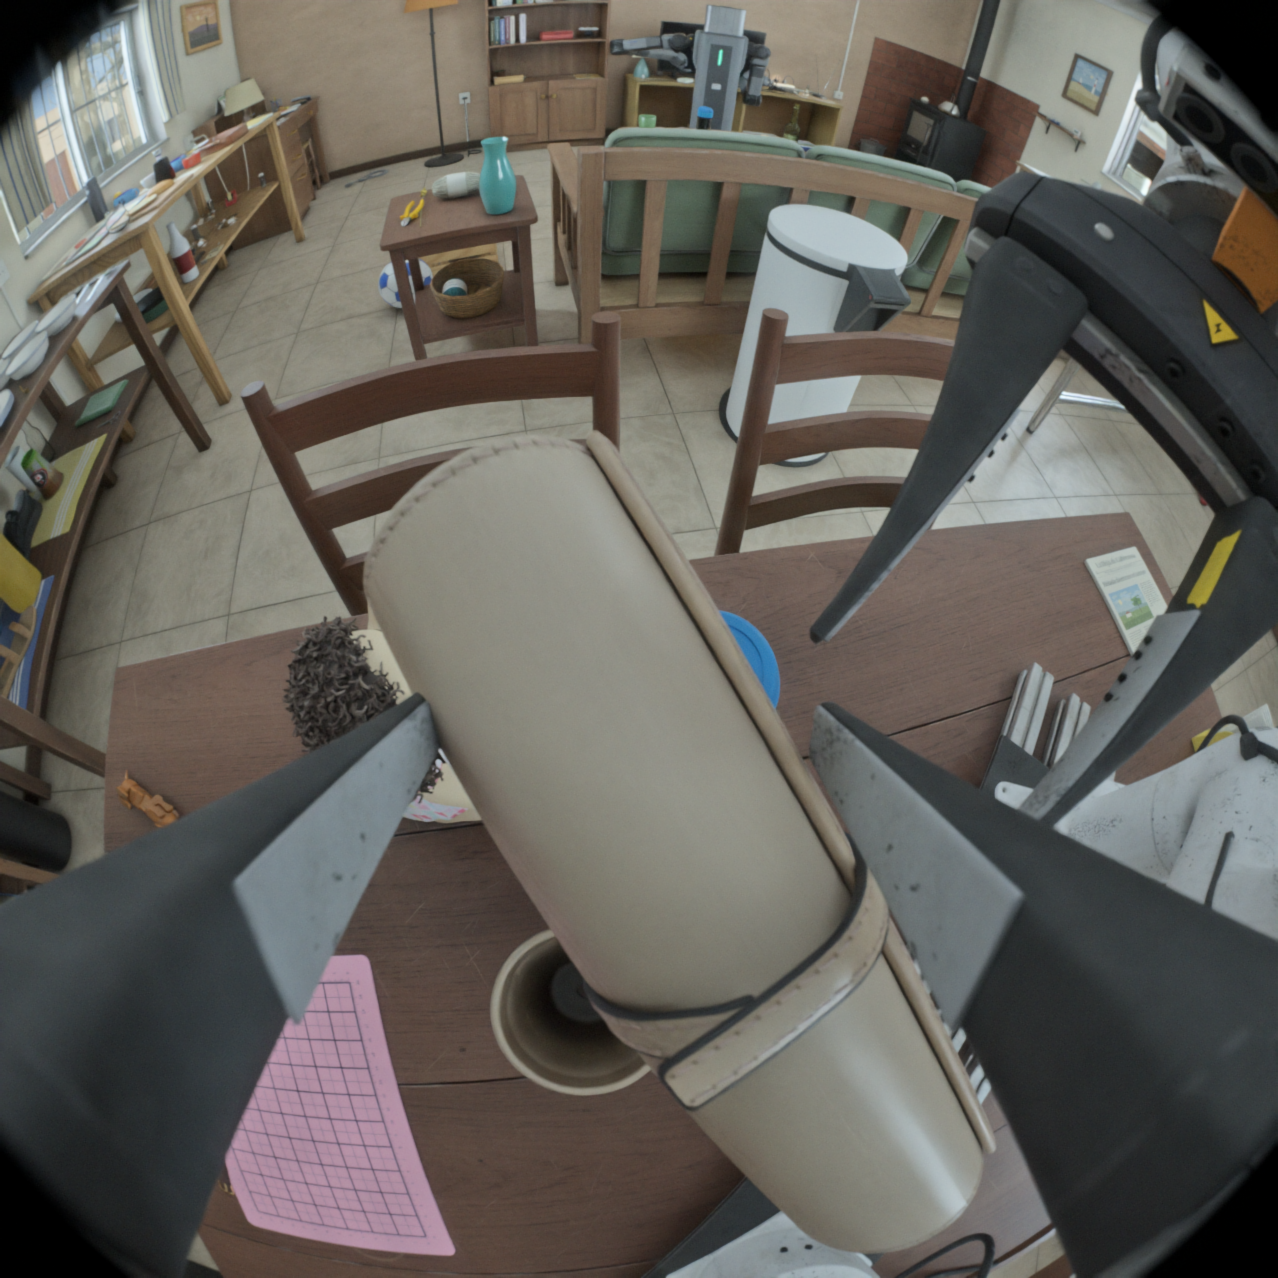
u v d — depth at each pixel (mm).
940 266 1426
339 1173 285
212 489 1510
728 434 1670
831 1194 85
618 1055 313
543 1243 277
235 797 60
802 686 510
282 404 481
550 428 1644
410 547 101
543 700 96
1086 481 1771
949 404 111
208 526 1446
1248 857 143
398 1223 268
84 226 1011
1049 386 2043
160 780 426
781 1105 87
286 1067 326
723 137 1052
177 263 1323
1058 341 100
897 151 3137
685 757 96
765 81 2452
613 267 1479
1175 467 1955
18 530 860
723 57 1926
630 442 1632
